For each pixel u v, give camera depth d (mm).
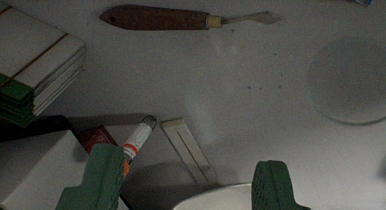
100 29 349
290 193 151
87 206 128
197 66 345
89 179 139
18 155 370
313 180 387
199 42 331
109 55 363
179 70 353
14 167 352
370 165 359
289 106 345
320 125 348
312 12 292
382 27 285
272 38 312
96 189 134
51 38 350
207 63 341
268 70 329
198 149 399
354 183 376
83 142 404
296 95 336
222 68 340
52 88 339
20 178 331
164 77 362
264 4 298
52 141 366
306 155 371
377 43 285
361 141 346
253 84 341
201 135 391
